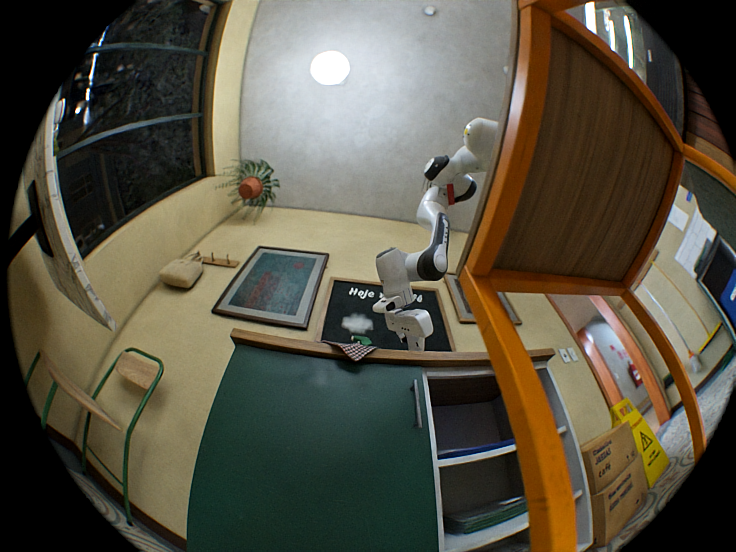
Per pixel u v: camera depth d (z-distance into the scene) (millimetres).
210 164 1444
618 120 120
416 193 2154
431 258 612
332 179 2051
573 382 944
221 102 1195
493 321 191
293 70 1326
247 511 189
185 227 1284
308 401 425
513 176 172
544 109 143
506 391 148
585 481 234
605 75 87
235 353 473
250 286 1210
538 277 264
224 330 942
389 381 501
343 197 2175
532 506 66
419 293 1415
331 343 532
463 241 2225
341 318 1149
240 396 390
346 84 1465
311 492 263
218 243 1523
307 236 1799
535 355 587
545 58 92
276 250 1549
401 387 491
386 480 307
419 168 1988
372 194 2161
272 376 453
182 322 896
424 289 1440
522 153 157
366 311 1219
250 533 147
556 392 513
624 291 279
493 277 252
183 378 674
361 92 1521
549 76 117
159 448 379
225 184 1631
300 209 2239
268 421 364
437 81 1436
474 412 801
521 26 82
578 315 2908
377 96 1549
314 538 178
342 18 1002
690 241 629
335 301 1241
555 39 82
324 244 1736
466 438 701
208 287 1140
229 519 157
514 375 144
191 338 845
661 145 107
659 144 109
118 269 675
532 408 119
